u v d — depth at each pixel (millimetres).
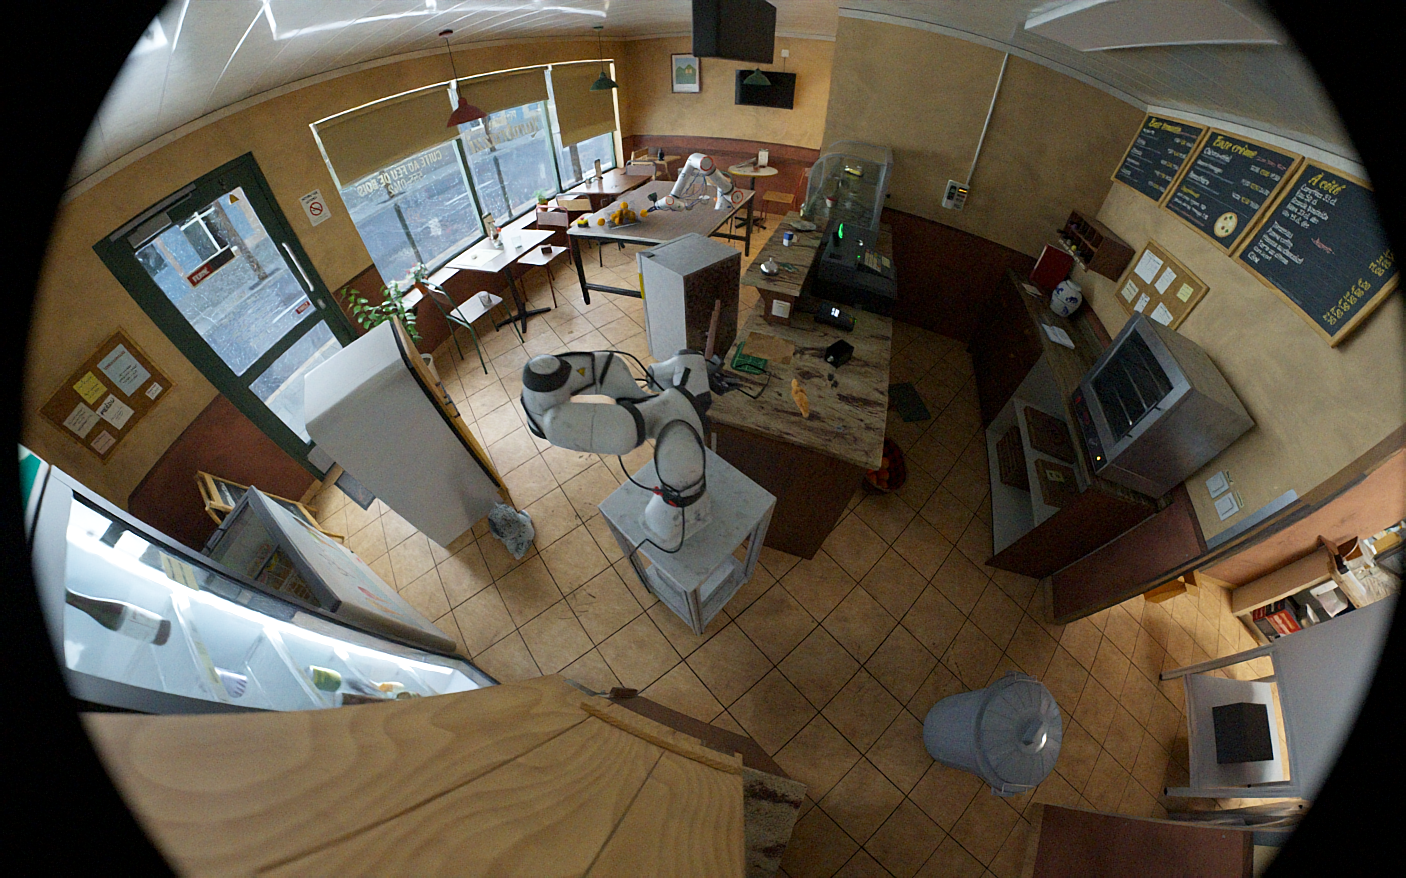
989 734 919
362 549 1778
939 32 1398
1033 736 839
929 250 2560
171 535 912
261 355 1441
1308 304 412
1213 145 709
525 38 2186
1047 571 1671
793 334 1578
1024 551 1621
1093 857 600
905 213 2423
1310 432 429
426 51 1560
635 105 3953
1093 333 1742
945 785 1162
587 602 1739
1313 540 838
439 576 1746
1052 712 918
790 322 1611
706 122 3926
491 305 2574
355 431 1153
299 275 1537
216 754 95
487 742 352
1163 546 985
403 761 233
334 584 948
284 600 588
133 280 613
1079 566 1487
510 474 2182
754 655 1608
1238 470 699
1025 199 1937
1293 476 476
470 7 1018
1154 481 1012
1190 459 863
